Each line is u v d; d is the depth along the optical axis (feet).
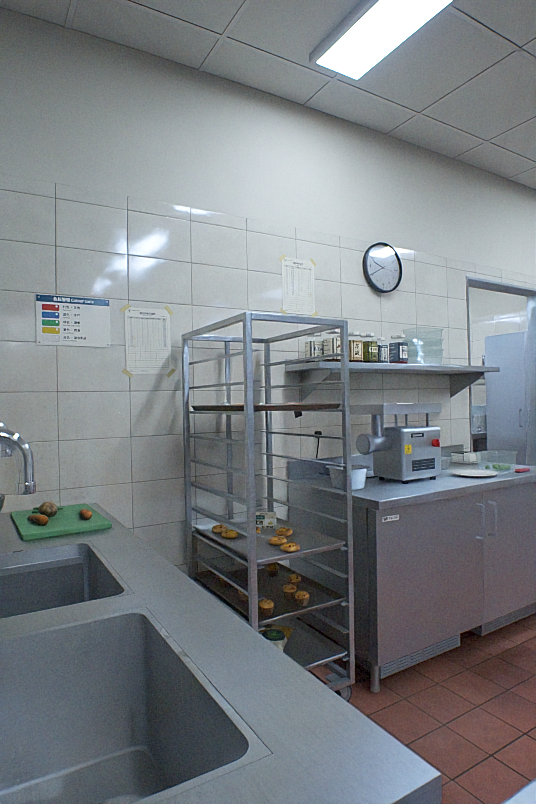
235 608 6.239
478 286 11.756
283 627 6.941
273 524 7.352
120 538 4.961
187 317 7.597
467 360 10.953
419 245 10.230
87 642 3.037
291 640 6.812
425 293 10.294
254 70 7.787
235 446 7.982
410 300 10.064
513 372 15.826
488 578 7.804
